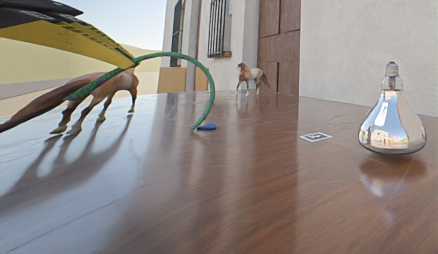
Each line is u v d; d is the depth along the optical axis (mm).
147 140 466
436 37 758
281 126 569
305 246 183
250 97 1111
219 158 360
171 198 263
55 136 621
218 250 189
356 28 1029
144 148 425
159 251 204
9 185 407
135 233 230
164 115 683
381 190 269
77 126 613
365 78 967
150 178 314
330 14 1172
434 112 743
